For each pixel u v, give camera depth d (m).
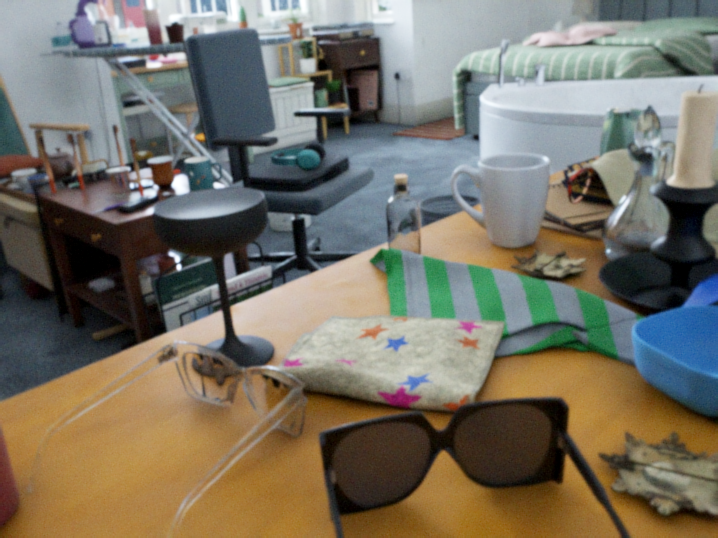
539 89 3.093
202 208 0.613
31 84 3.568
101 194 2.212
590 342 0.579
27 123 3.596
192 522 0.423
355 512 0.418
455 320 0.623
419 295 0.697
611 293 0.645
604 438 0.470
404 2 5.445
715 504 0.394
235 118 2.460
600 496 0.363
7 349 2.330
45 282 2.525
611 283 0.674
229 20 5.346
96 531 0.422
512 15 6.366
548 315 0.604
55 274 2.430
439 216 2.500
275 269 2.546
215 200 0.613
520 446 0.423
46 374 2.144
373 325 0.639
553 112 2.473
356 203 3.681
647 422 0.484
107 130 3.812
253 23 5.466
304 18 5.831
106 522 0.428
